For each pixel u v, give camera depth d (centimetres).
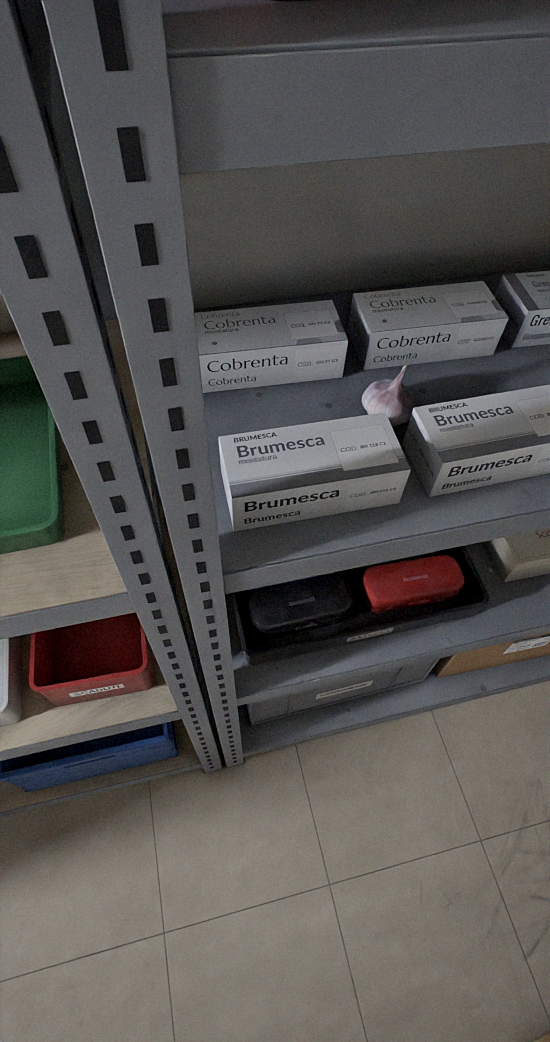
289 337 63.9
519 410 58.3
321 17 22.9
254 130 23.0
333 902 112.1
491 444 55.6
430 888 113.9
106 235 24.7
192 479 40.0
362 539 55.5
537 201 74.9
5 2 18.0
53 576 52.3
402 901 112.5
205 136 22.7
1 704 83.6
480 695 127.7
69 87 20.2
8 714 79.3
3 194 22.5
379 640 91.4
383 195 69.2
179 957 106.6
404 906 112.1
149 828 118.5
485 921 111.1
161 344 30.1
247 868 114.9
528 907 112.6
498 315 67.3
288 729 121.1
